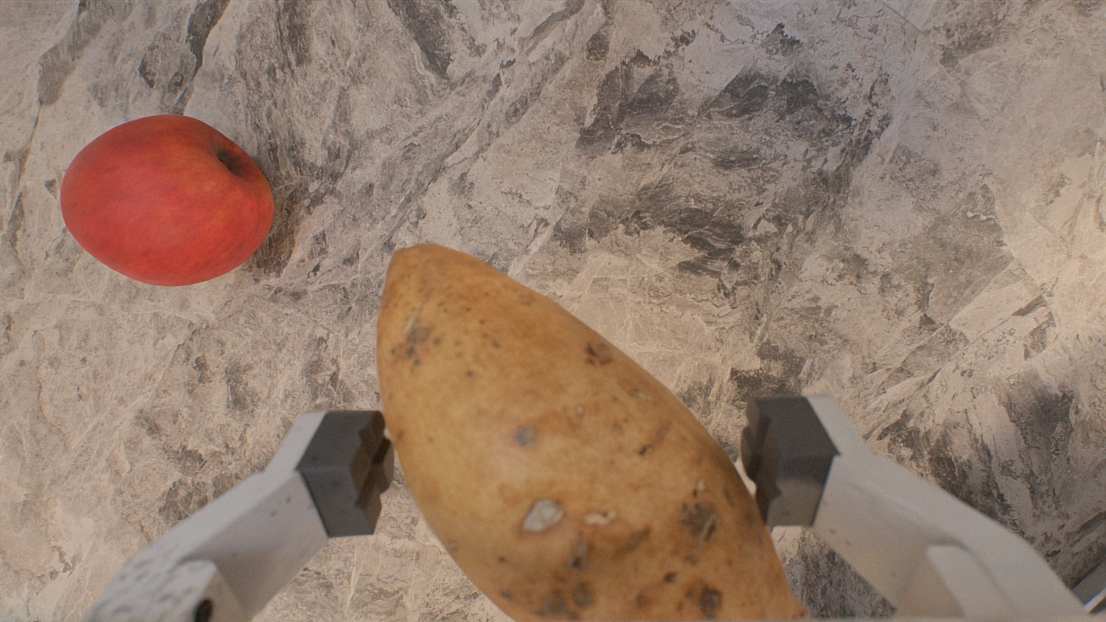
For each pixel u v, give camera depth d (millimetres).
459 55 238
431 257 107
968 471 256
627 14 235
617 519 84
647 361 253
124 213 181
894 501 77
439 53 238
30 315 256
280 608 272
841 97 237
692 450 94
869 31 233
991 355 249
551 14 235
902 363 250
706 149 241
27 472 266
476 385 86
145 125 190
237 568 82
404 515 264
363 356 255
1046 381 250
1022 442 254
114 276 253
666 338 251
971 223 242
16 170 248
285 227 249
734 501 95
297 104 242
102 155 181
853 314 248
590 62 237
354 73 240
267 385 258
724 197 243
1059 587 64
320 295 252
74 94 244
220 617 73
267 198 220
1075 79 234
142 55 241
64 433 263
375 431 100
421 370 90
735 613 88
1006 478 256
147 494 266
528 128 241
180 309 254
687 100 238
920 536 75
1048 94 235
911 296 247
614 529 84
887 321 248
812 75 236
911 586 72
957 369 250
